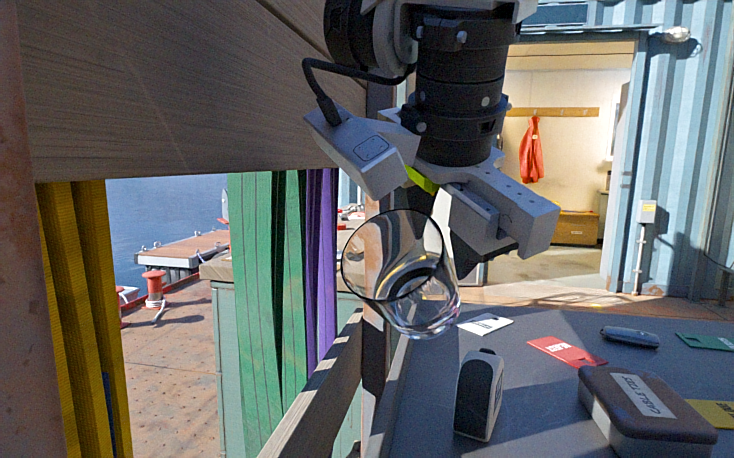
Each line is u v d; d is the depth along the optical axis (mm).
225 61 300
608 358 549
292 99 427
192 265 4930
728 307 3227
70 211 247
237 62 316
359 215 1941
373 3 249
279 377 576
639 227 3428
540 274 4071
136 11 214
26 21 159
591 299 3357
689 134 3249
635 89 3259
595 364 527
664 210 3403
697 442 343
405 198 358
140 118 221
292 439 478
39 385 119
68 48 177
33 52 163
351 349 762
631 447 353
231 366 1072
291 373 661
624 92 3662
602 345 589
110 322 280
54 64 172
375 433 328
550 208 244
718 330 649
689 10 3146
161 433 1627
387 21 254
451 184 289
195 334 2555
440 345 581
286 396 671
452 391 464
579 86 5452
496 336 615
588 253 5075
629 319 691
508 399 450
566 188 5686
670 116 3286
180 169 257
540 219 241
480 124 265
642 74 3233
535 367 522
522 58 4934
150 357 2246
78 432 270
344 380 720
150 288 2950
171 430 1647
